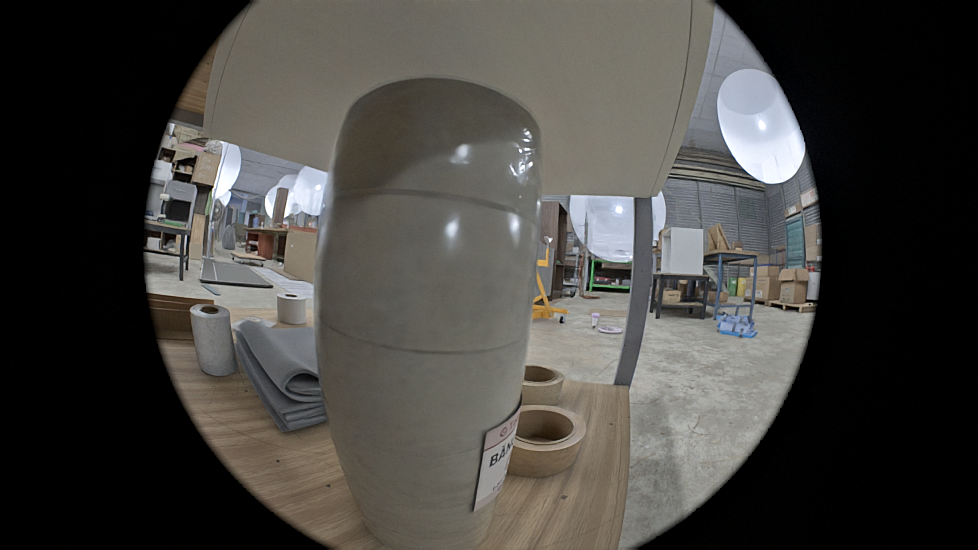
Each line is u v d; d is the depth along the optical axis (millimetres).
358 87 190
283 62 121
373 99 85
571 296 4649
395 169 79
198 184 2261
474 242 84
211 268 1655
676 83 126
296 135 269
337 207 84
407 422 74
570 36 120
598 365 1114
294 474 110
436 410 77
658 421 509
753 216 4515
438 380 78
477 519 84
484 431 86
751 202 4544
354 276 78
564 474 186
